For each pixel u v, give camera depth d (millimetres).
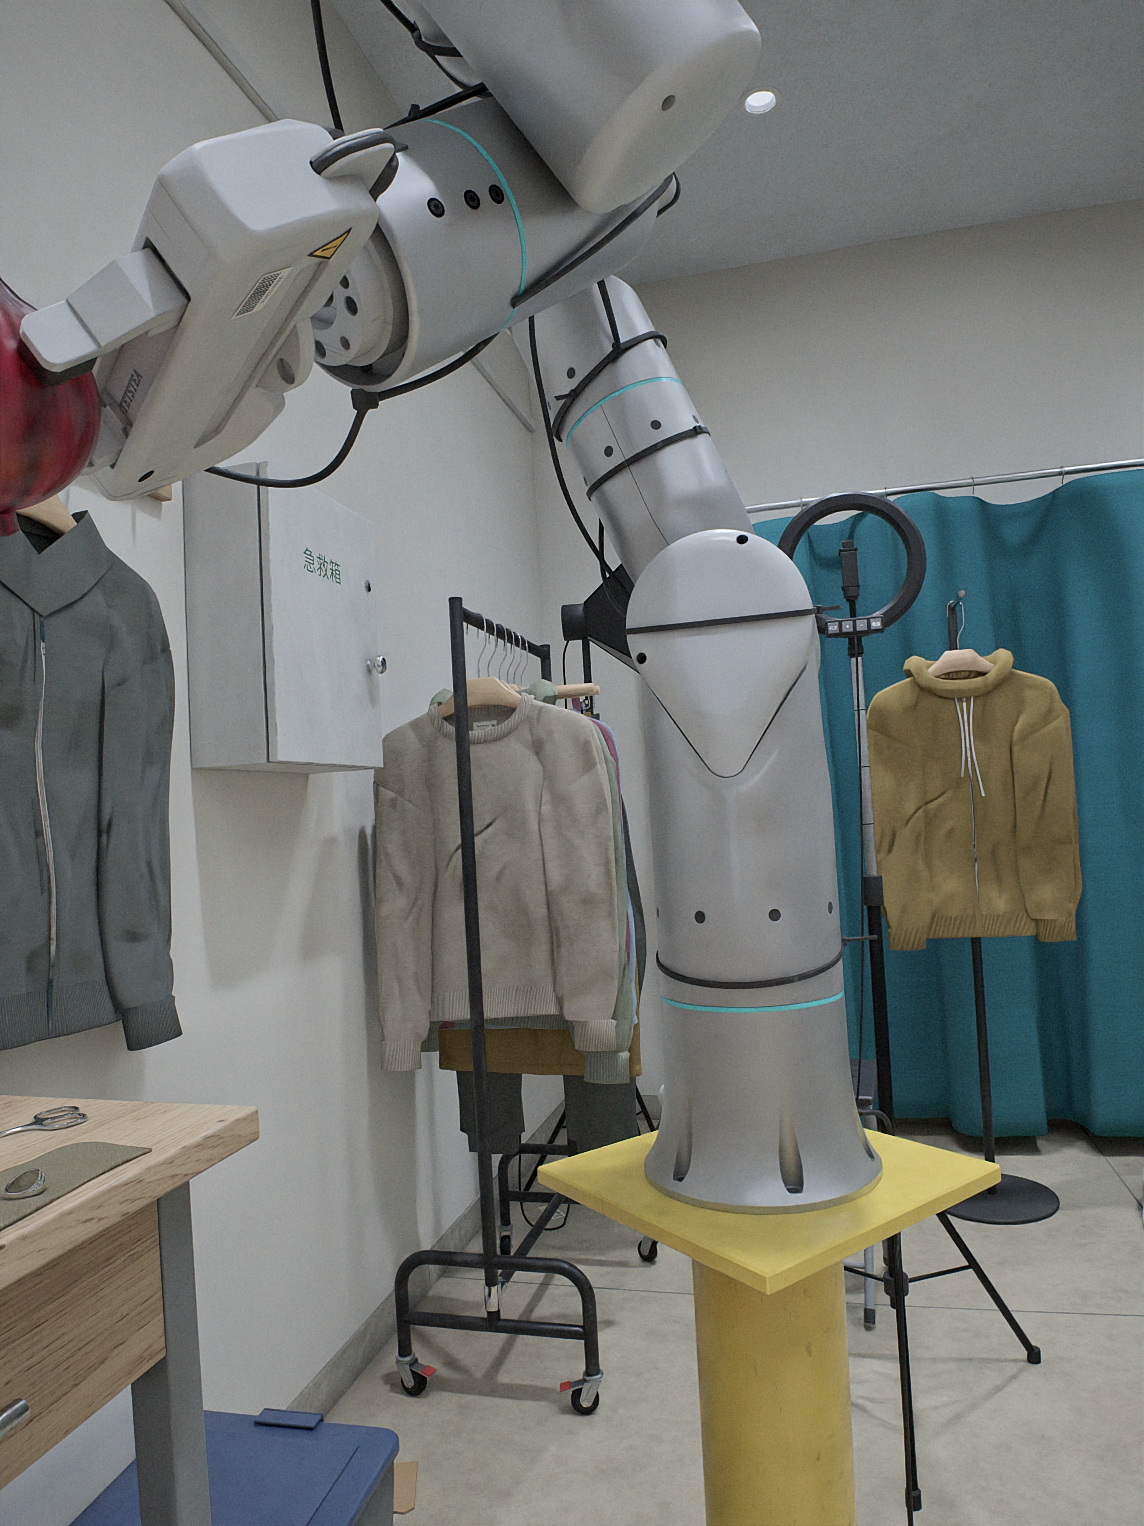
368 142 314
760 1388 609
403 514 2336
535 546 3432
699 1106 622
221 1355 1447
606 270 507
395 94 2411
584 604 2652
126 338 309
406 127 415
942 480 3120
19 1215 509
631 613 630
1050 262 3055
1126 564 2678
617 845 1830
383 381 436
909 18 2239
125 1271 620
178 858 1445
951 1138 2917
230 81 1701
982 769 2422
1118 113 2591
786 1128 604
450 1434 1632
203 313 313
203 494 1499
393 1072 2083
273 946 1674
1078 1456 1466
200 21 1580
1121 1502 1357
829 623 1703
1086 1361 1718
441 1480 1514
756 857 613
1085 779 2749
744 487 3283
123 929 1238
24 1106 734
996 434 3082
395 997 1904
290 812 1758
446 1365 1849
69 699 1165
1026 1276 2048
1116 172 2855
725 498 722
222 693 1477
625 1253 2292
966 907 2417
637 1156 698
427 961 1893
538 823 1817
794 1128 602
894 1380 1710
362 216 322
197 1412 675
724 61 377
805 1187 591
